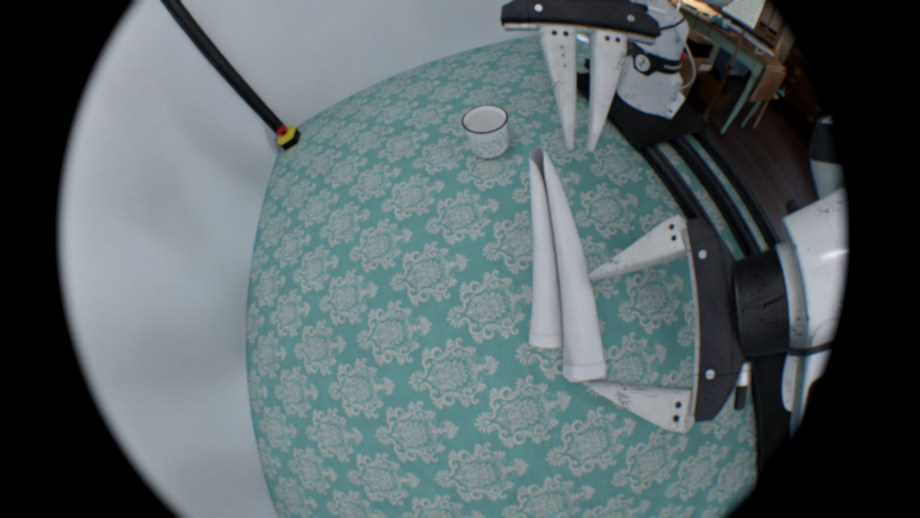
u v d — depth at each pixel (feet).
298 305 1.435
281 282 1.564
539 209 0.738
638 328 0.911
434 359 1.104
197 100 1.267
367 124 2.148
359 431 0.991
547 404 0.884
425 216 1.486
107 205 0.465
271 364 1.279
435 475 0.820
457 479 0.792
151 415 0.395
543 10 0.406
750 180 2.798
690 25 2.708
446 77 2.213
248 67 1.728
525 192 1.391
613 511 0.497
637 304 0.961
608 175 1.301
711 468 0.382
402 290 1.308
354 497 0.790
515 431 0.860
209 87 1.402
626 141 1.374
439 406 0.991
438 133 1.808
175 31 0.774
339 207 1.723
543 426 0.840
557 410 0.859
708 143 1.107
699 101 4.038
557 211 0.683
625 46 0.396
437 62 2.449
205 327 1.095
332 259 1.525
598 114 0.521
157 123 0.855
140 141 0.713
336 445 0.965
